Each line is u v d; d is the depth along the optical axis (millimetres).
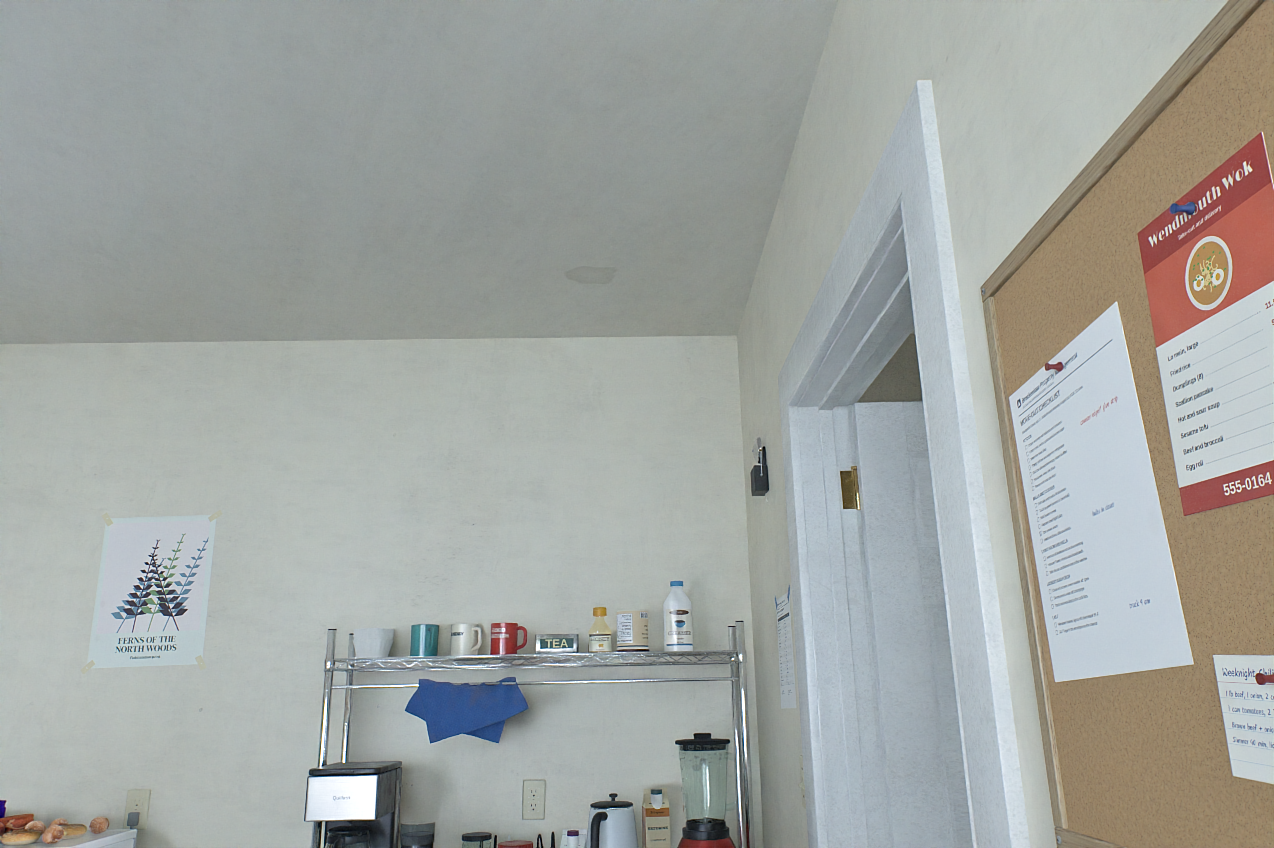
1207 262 609
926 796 1854
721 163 2189
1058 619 827
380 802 2394
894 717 1899
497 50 1789
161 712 2846
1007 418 926
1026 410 886
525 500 3063
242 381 3162
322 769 2389
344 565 2988
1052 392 832
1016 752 948
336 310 2966
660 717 2873
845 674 1952
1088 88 786
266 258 2608
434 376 3182
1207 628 617
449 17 1699
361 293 2846
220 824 2758
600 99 1943
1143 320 687
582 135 2067
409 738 2839
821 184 1842
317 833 2492
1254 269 564
